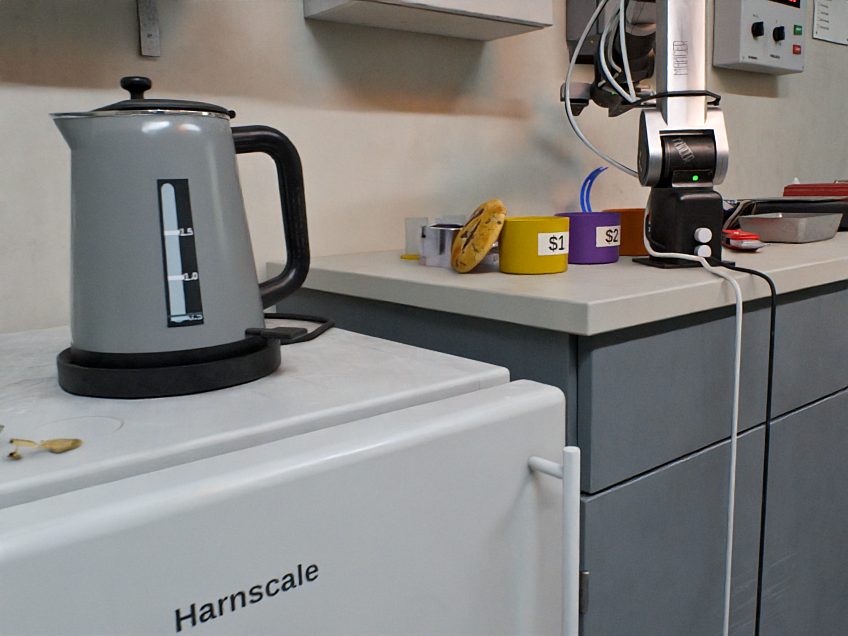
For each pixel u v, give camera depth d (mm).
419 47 1235
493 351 772
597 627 737
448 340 824
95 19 928
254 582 439
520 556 581
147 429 501
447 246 951
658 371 754
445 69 1273
